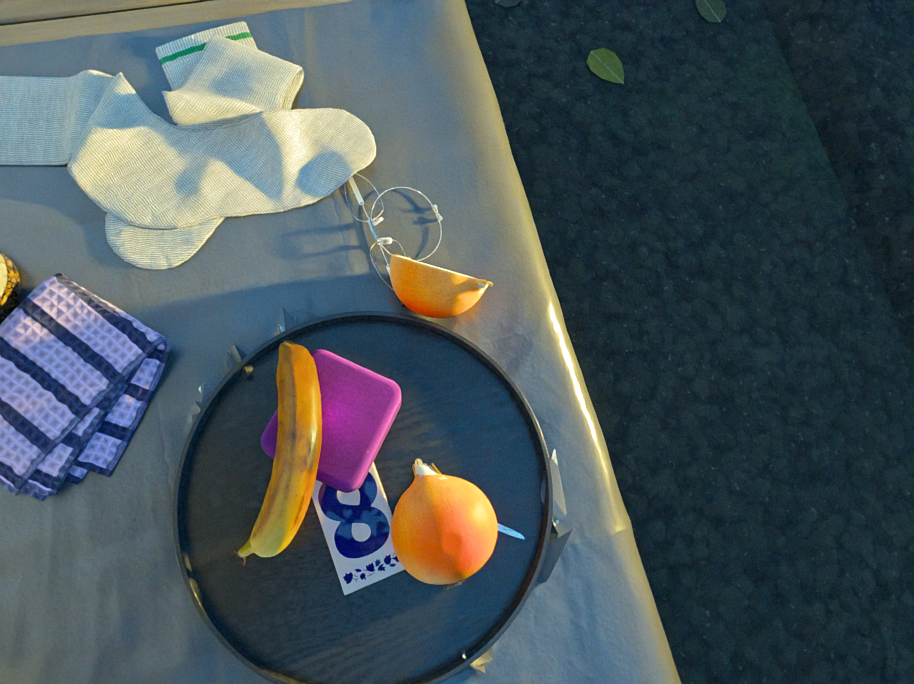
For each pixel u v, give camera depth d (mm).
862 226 1506
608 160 1483
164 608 505
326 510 526
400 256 572
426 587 525
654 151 1503
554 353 589
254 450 537
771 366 1398
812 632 1266
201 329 563
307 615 510
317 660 503
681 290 1420
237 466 532
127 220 574
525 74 1516
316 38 649
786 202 1508
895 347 1443
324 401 517
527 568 538
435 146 631
